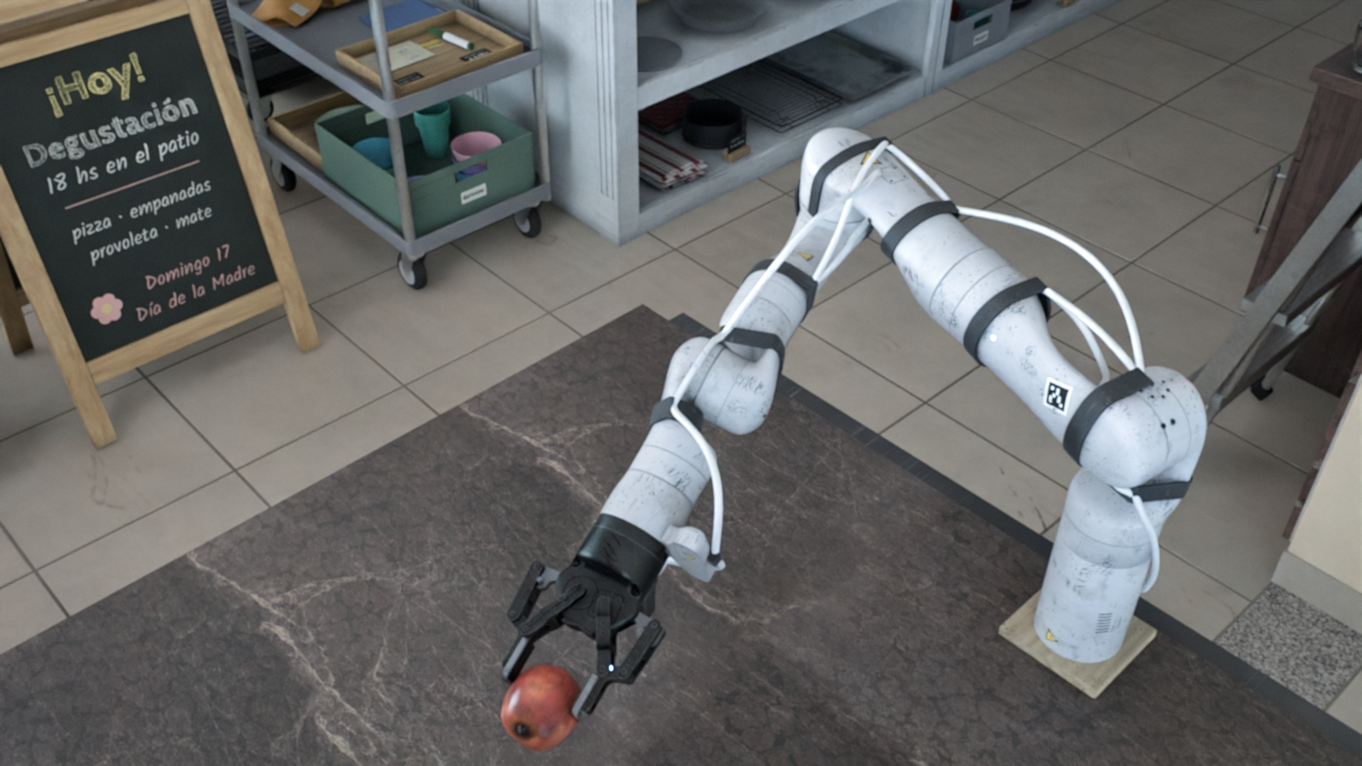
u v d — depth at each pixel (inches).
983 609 55.94
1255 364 101.04
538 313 120.44
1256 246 130.31
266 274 110.96
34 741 50.40
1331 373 111.71
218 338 117.02
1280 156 144.22
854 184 53.10
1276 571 95.31
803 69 152.95
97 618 55.08
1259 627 92.58
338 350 115.86
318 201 135.01
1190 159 143.56
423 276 120.93
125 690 52.26
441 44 118.22
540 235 130.56
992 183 139.25
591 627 45.39
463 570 57.34
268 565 57.46
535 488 61.36
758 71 153.43
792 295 51.03
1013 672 53.37
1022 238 131.04
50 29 97.04
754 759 50.04
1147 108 152.64
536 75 118.10
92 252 100.92
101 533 98.42
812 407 66.29
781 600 56.20
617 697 52.19
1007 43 161.45
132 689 52.30
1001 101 153.69
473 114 128.77
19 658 53.44
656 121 141.85
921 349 116.87
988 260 50.39
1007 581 57.19
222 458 104.97
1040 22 164.72
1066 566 50.96
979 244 51.14
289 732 50.78
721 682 52.82
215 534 98.44
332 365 114.21
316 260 126.71
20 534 98.27
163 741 50.43
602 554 45.44
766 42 129.88
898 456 63.52
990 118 150.44
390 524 59.46
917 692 52.55
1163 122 150.05
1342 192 83.70
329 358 114.97
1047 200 136.68
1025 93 155.31
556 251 128.38
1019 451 106.54
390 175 116.19
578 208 131.68
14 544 97.54
